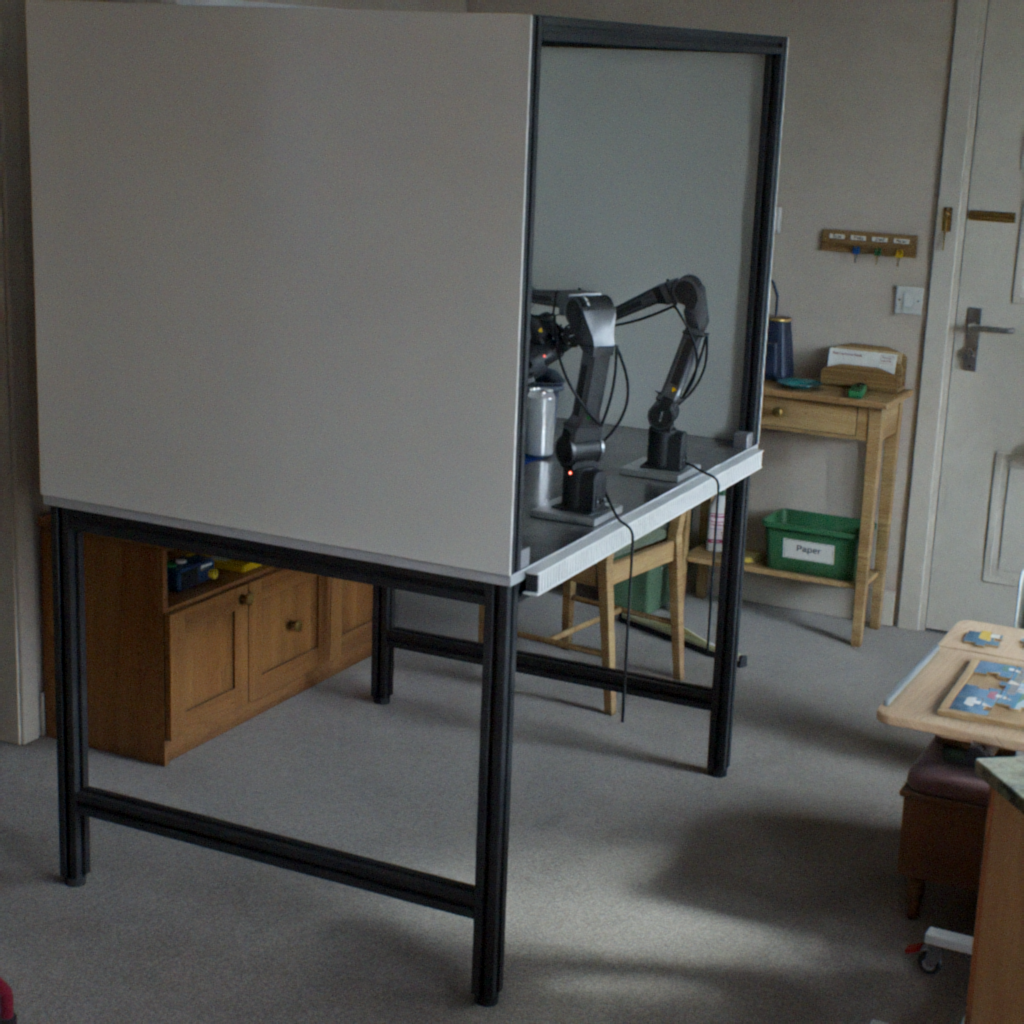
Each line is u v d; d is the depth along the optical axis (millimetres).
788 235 5815
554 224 4544
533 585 3258
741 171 4298
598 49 4396
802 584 6024
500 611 3248
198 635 4559
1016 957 2553
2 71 4221
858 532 5831
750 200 4303
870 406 5477
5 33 4211
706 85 4293
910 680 3135
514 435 3142
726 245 4353
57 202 3484
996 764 2632
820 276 5794
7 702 4625
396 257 3174
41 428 3621
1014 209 5476
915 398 5733
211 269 3356
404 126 3114
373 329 3226
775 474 6004
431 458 3228
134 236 3419
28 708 4630
